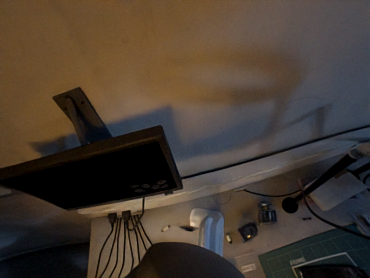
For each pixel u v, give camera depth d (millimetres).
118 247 537
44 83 251
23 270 1182
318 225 475
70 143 373
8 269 1207
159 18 217
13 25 189
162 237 543
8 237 861
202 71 300
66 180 277
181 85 316
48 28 196
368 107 490
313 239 453
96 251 535
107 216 614
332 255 423
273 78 335
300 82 355
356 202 494
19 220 694
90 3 186
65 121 322
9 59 214
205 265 114
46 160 244
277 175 608
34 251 1255
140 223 578
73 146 383
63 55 226
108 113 332
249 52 281
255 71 316
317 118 483
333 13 246
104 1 187
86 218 803
